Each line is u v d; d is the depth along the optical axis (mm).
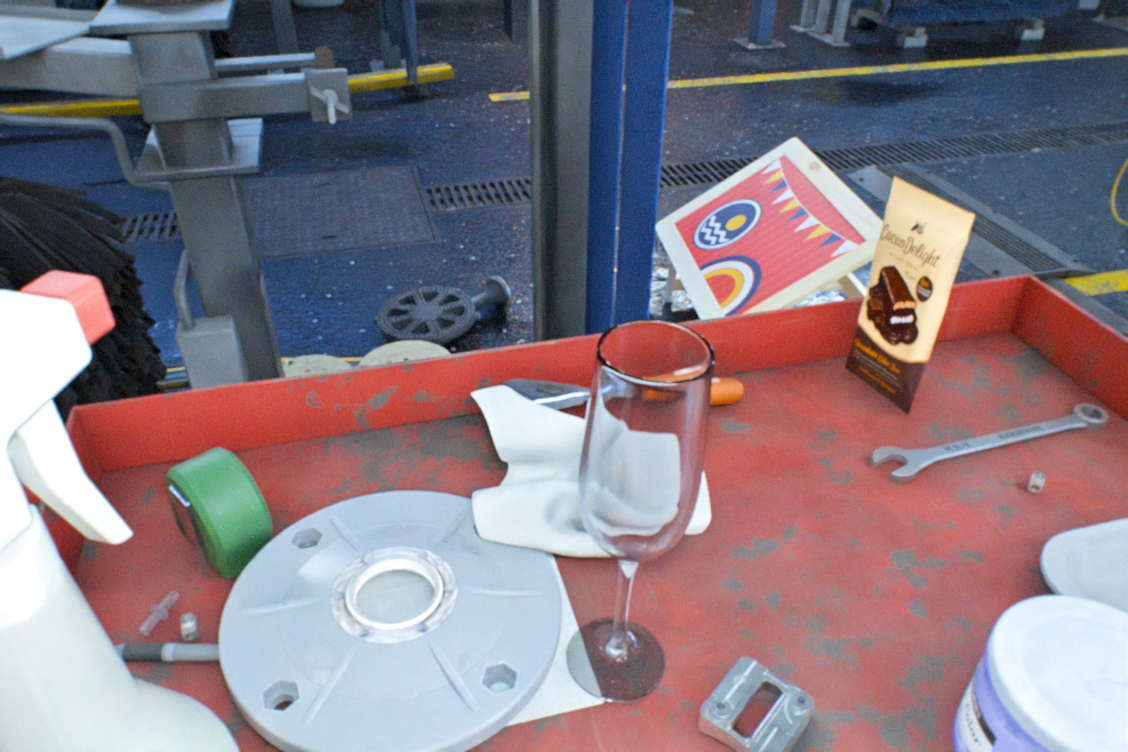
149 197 2996
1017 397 707
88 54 1108
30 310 216
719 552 562
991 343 776
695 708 466
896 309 655
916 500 604
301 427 646
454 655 468
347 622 476
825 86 4170
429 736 430
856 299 722
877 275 666
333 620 477
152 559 553
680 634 507
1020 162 3334
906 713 465
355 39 4881
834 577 544
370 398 647
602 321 1172
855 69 4425
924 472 629
